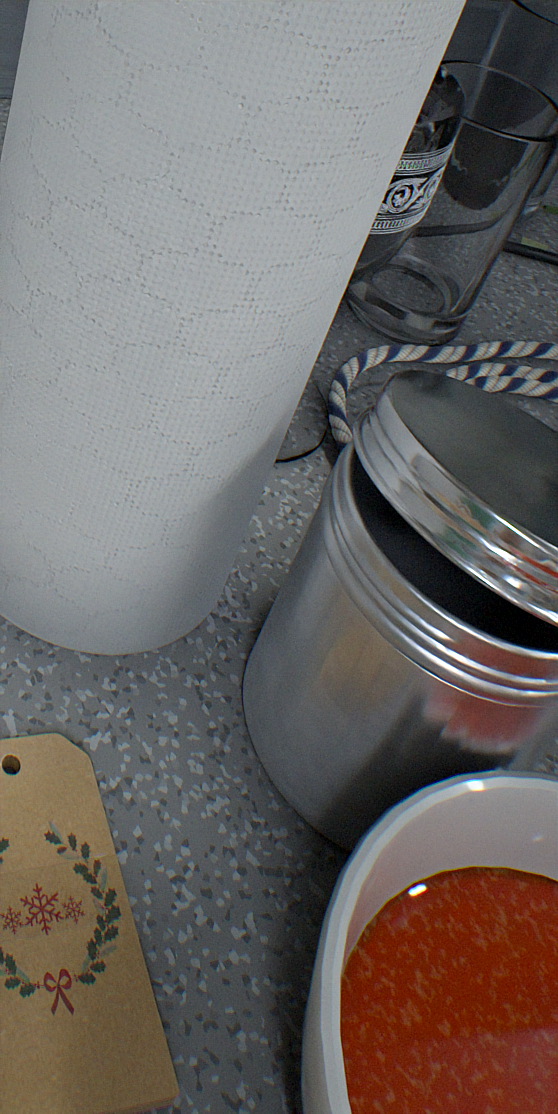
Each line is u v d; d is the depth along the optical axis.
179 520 0.333
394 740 0.300
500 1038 0.268
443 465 0.284
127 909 0.301
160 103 0.262
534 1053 0.266
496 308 0.563
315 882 0.321
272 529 0.423
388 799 0.311
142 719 0.352
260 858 0.324
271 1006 0.294
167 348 0.295
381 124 0.268
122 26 0.260
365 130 0.266
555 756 0.367
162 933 0.304
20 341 0.322
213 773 0.342
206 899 0.313
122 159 0.274
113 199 0.280
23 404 0.329
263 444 0.331
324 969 0.246
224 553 0.360
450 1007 0.271
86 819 0.318
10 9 0.614
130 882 0.313
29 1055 0.271
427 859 0.291
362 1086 0.255
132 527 0.333
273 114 0.257
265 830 0.331
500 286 0.580
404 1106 0.253
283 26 0.245
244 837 0.328
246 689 0.358
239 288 0.284
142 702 0.357
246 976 0.299
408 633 0.284
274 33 0.246
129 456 0.318
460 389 0.337
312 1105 0.237
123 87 0.266
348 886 0.261
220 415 0.310
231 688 0.367
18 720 0.345
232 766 0.345
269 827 0.332
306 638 0.319
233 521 0.350
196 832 0.327
